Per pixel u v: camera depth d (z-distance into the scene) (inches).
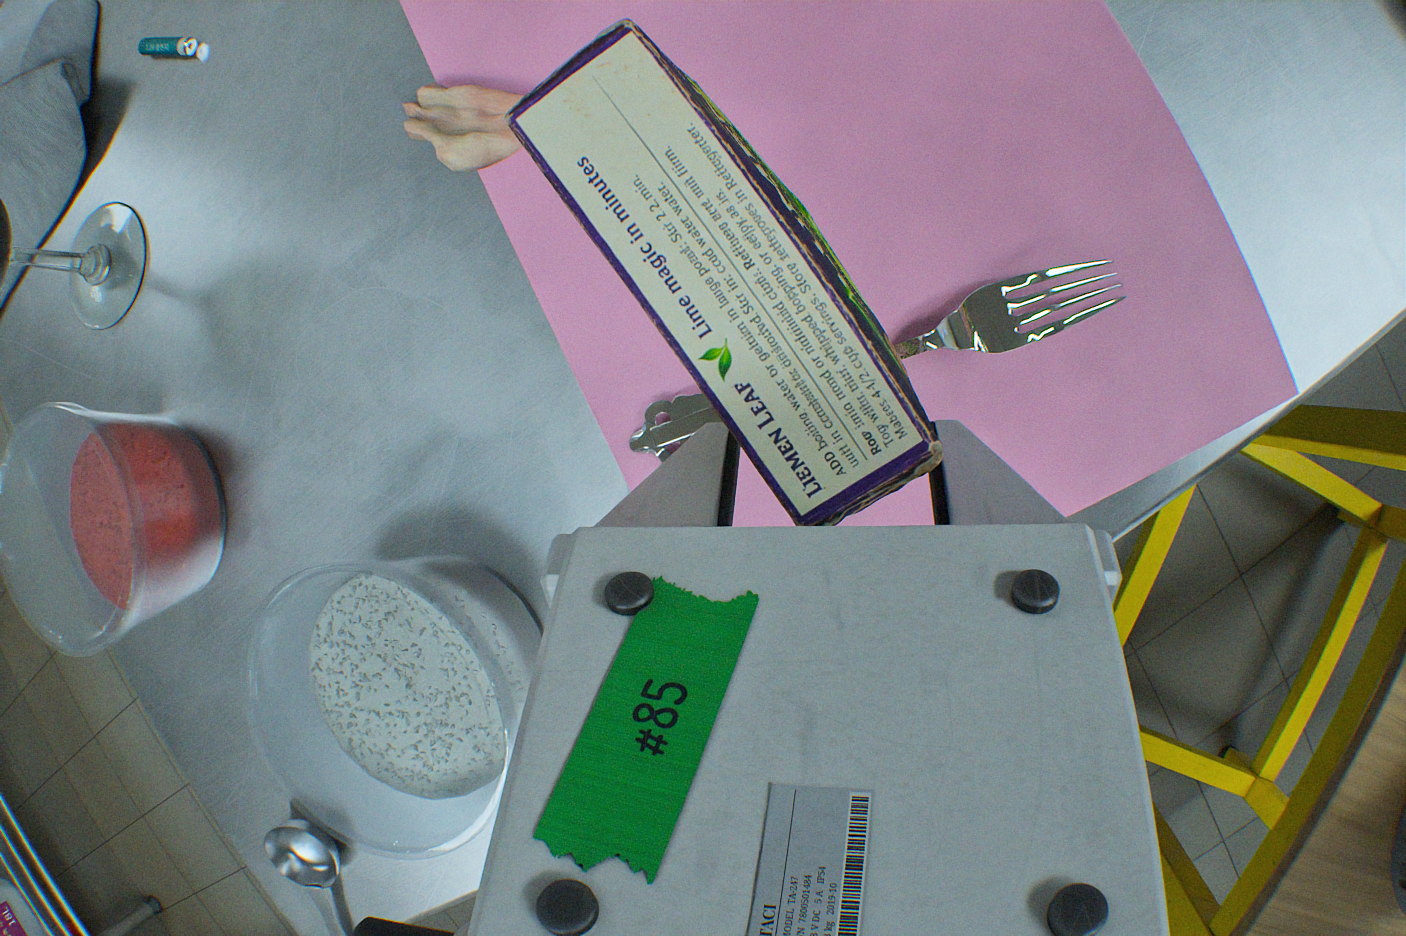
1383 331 11.71
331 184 14.70
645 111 5.05
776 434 5.59
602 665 4.02
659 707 3.80
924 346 12.59
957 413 13.15
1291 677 43.57
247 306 15.28
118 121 15.52
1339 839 17.63
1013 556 4.19
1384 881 17.40
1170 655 44.94
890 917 2.97
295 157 14.78
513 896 3.19
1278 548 43.07
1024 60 12.28
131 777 59.77
